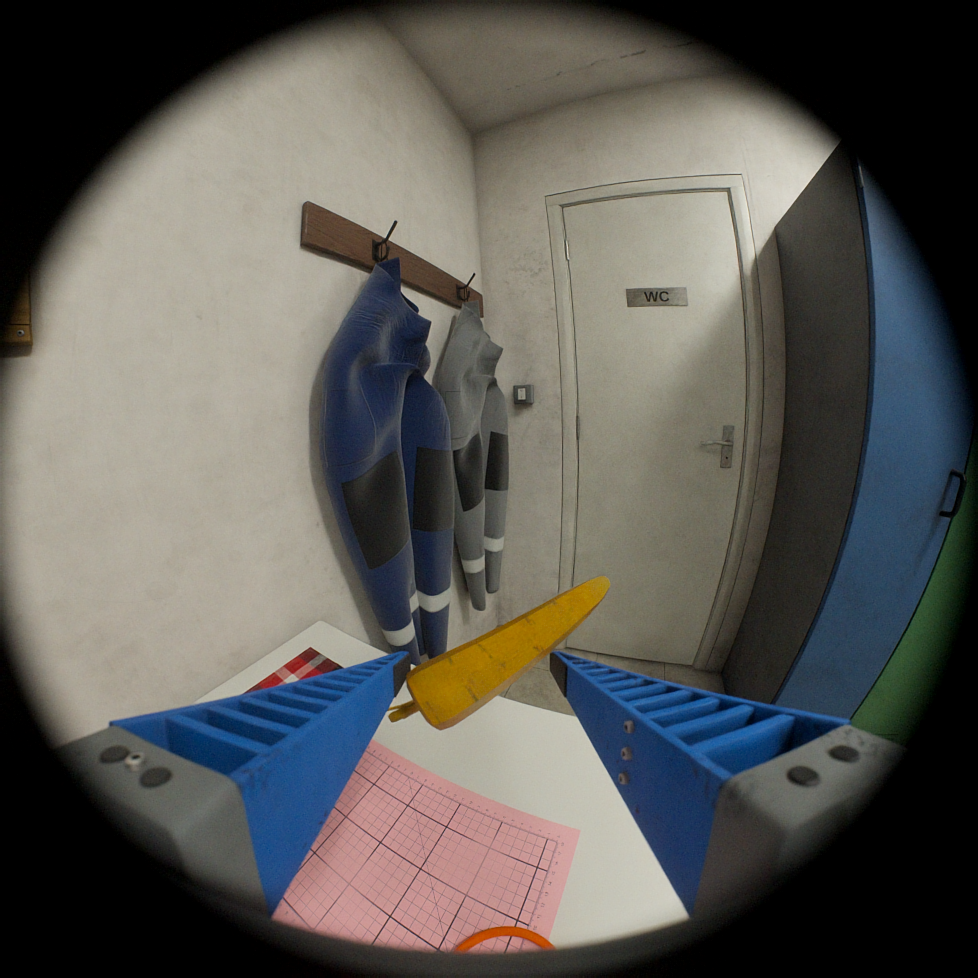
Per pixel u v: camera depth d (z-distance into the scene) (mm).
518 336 1129
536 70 584
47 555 178
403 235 695
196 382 344
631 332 957
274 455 487
